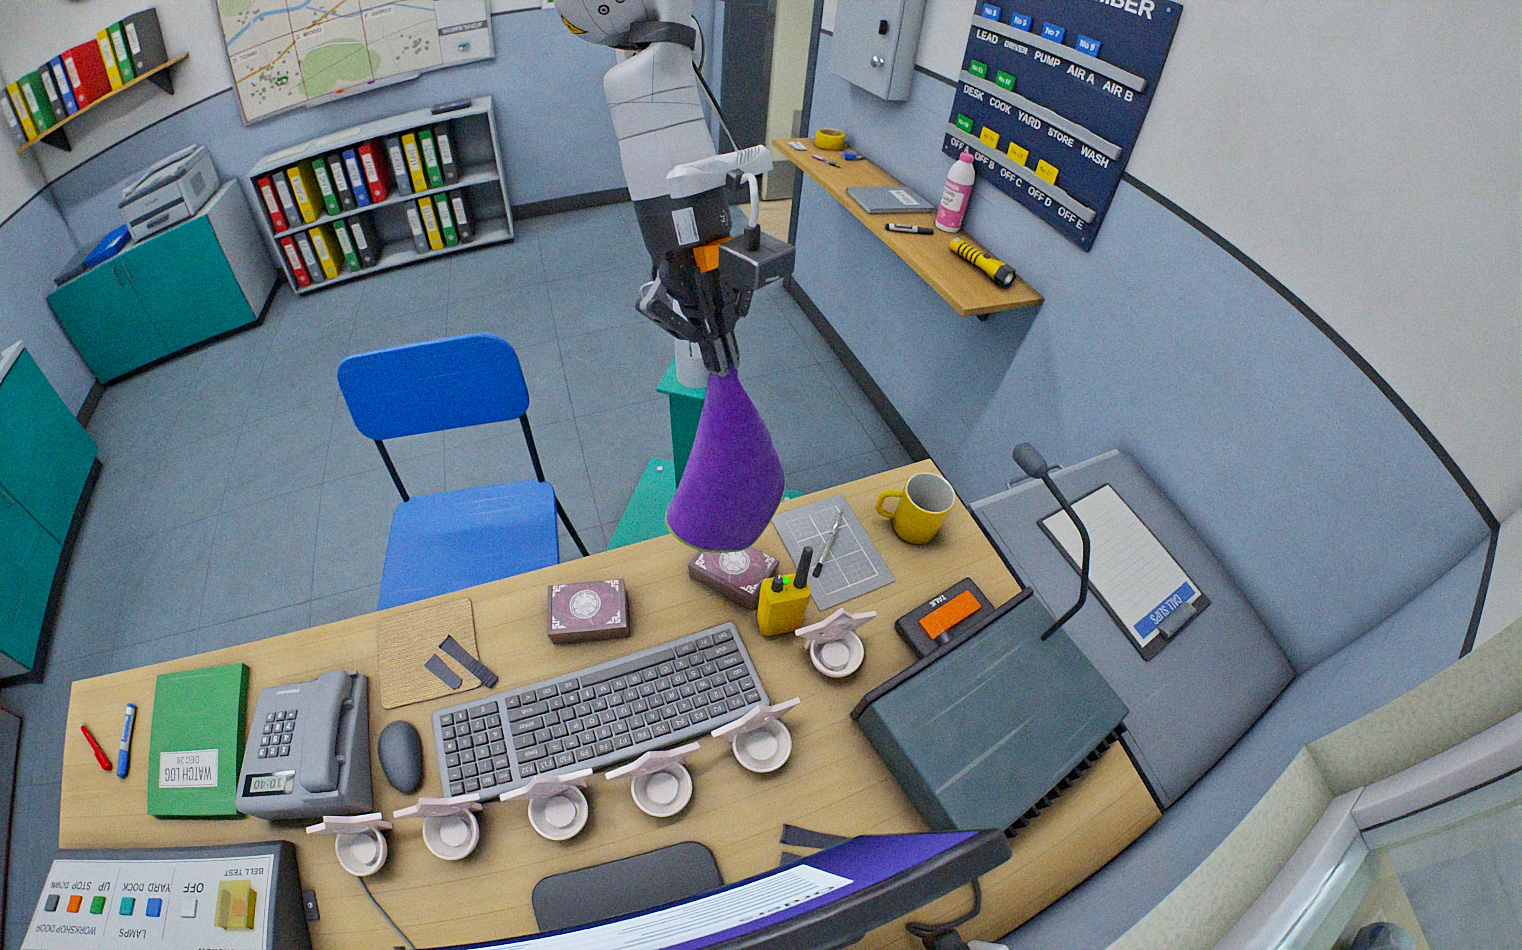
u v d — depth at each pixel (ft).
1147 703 2.456
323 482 5.694
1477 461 1.397
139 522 4.884
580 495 5.931
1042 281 4.068
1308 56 1.645
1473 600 1.108
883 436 6.837
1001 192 4.166
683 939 0.855
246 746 1.731
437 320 7.784
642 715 2.221
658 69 1.145
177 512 5.098
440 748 2.014
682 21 1.105
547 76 8.161
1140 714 2.418
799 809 2.065
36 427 3.730
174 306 6.309
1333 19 1.405
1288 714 2.074
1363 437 2.038
